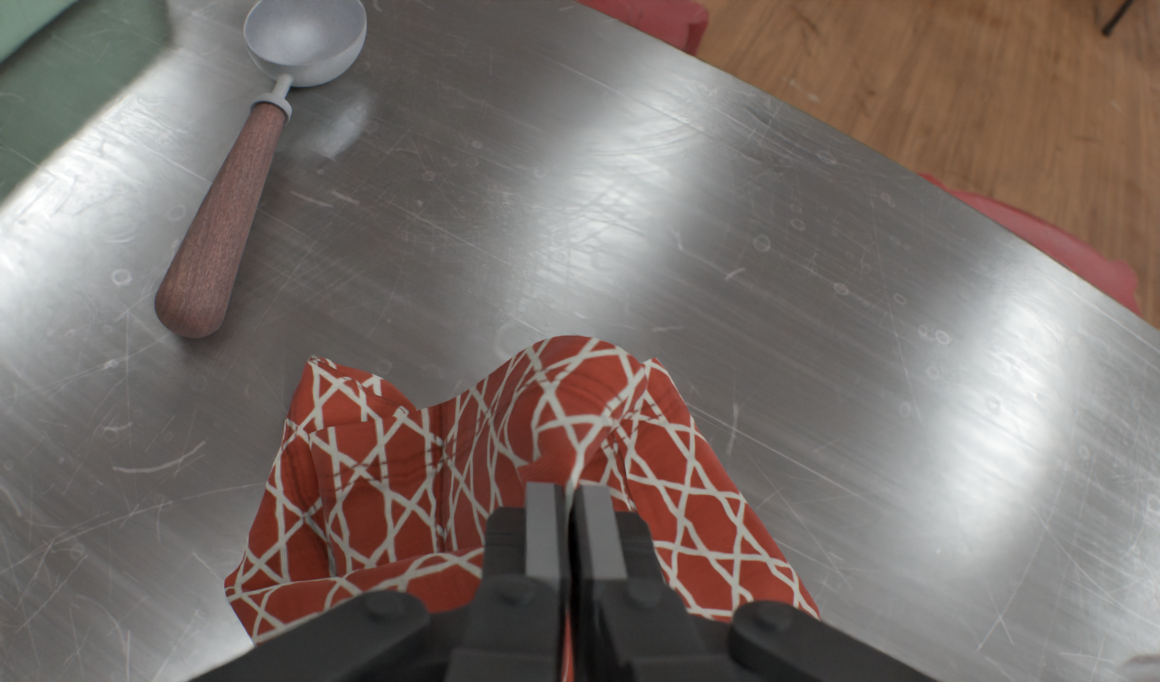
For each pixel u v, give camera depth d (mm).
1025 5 1829
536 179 313
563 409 168
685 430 266
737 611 116
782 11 1586
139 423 244
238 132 303
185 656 214
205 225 255
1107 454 298
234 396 254
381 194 299
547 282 292
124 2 330
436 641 113
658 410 268
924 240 333
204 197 287
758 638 110
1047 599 264
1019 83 1643
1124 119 1683
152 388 250
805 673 102
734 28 1529
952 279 326
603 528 141
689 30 802
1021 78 1654
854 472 276
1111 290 732
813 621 114
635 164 325
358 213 294
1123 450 301
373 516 220
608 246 304
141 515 231
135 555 225
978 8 1762
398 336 273
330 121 312
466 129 320
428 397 265
